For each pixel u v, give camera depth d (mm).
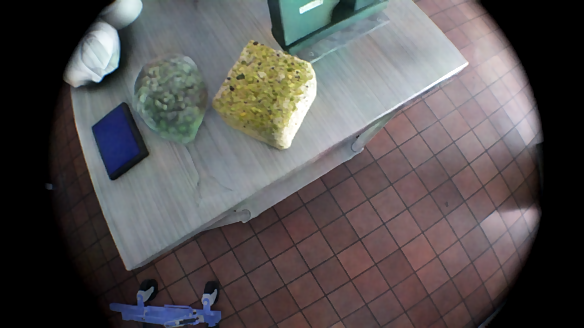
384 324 1089
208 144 350
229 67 370
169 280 1187
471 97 1257
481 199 1160
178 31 390
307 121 346
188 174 344
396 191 1197
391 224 1171
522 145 1190
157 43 389
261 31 378
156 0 410
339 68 358
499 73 1273
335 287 1137
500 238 1117
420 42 359
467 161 1198
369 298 1117
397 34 363
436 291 1099
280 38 339
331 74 357
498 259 1098
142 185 346
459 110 1248
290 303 1136
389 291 1116
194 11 396
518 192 1149
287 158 339
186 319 1021
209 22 389
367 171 1223
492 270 1091
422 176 1201
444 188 1183
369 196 1201
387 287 1120
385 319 1094
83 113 377
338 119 344
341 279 1142
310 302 1131
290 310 1130
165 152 352
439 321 1070
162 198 340
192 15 395
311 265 1162
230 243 1203
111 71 356
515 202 1141
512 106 1233
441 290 1098
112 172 337
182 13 397
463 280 1097
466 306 1071
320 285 1143
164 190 342
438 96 1269
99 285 1200
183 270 1193
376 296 1117
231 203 333
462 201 1166
